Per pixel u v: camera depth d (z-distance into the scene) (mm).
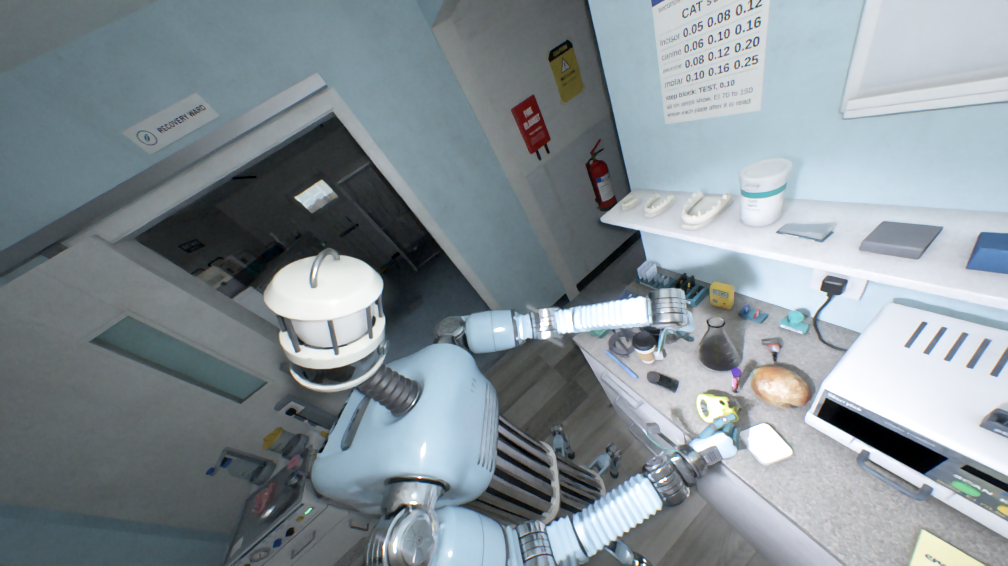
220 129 1062
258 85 1109
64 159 952
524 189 1848
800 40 436
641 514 527
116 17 898
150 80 979
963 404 395
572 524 548
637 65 660
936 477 421
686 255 947
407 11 1248
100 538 1367
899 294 549
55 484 1201
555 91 1723
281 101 1115
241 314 1389
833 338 671
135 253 1132
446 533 438
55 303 1021
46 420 1118
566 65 1693
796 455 562
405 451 460
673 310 475
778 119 520
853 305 629
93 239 1010
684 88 610
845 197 517
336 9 1138
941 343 449
